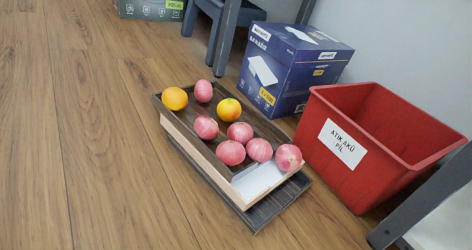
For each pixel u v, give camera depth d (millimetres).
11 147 520
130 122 672
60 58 830
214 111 696
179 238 460
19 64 748
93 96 718
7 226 404
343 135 596
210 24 1544
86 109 668
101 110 680
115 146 594
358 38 916
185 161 612
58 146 552
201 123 552
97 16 1196
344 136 594
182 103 625
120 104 721
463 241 497
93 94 725
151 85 840
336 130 610
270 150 558
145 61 961
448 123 735
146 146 619
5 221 409
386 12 822
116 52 960
